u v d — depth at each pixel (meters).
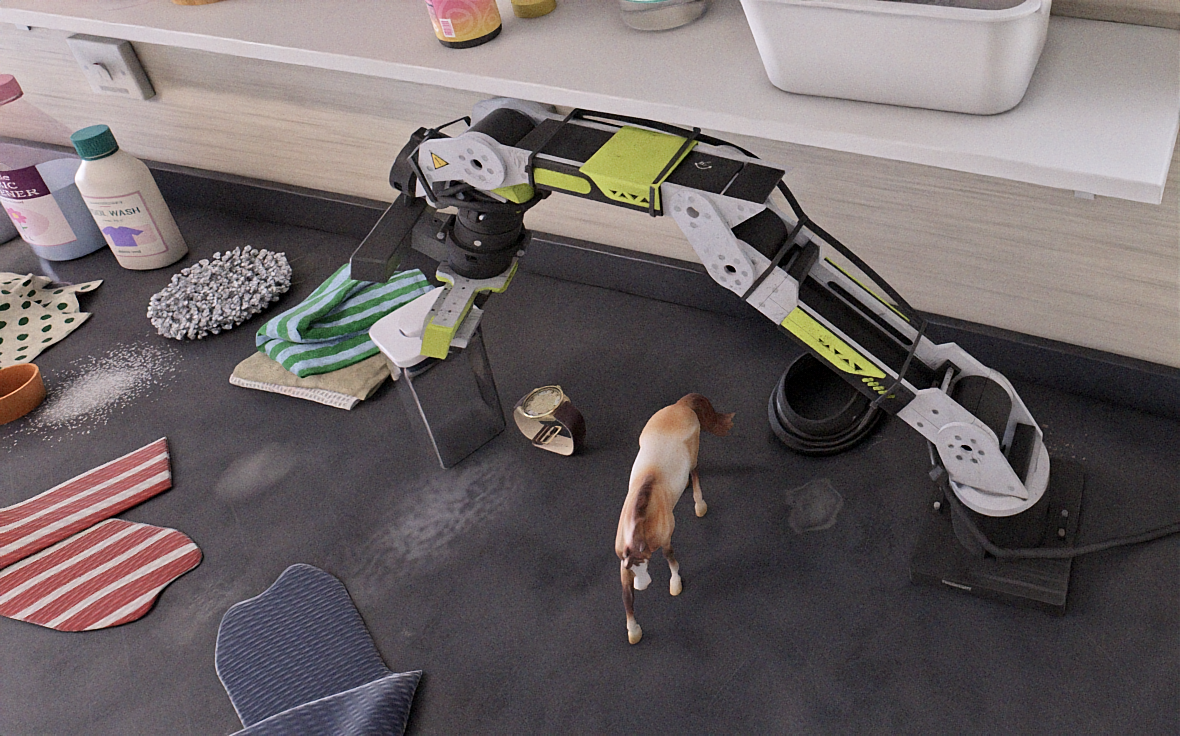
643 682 0.879
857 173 1.097
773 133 0.793
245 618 0.954
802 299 0.929
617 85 0.848
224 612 0.966
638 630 0.903
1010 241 1.069
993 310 1.121
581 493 1.039
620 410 1.127
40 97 1.520
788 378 1.107
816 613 0.919
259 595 0.974
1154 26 0.902
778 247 0.906
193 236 1.444
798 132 0.784
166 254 1.383
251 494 1.070
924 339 0.939
